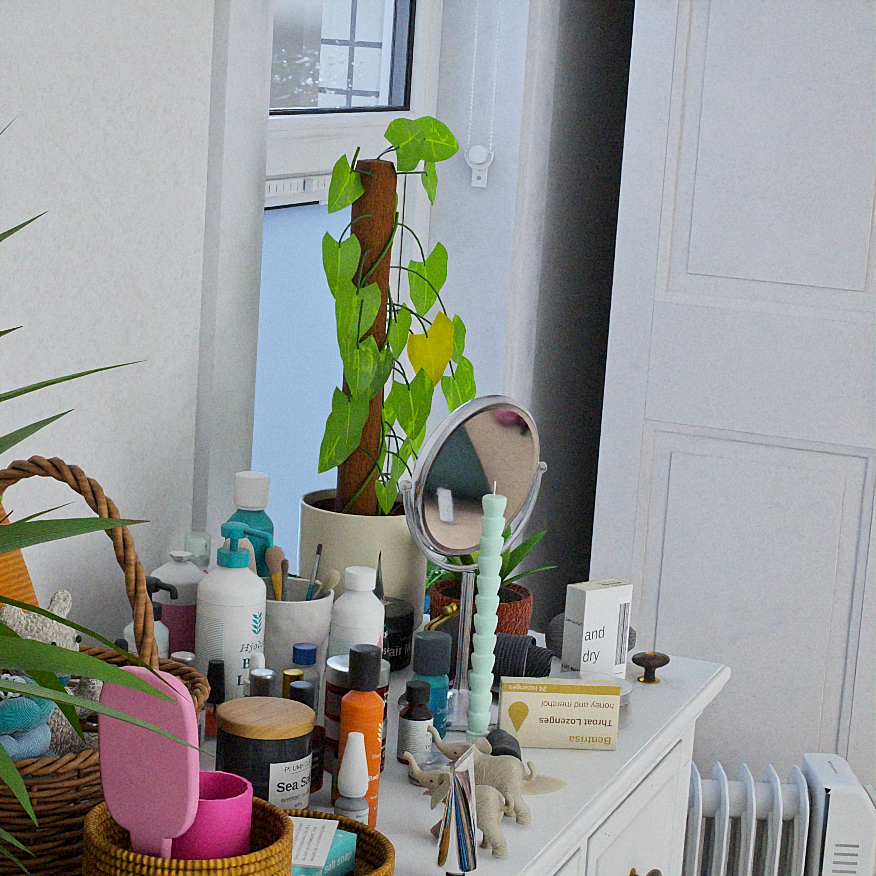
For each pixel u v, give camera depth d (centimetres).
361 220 239.3
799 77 319.5
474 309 336.0
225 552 206.8
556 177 351.9
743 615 335.1
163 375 234.0
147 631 167.6
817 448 326.6
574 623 224.1
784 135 321.6
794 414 326.8
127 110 219.5
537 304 344.7
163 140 227.3
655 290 331.8
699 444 333.8
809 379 325.2
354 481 244.6
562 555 382.2
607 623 225.1
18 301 204.9
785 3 318.7
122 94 218.1
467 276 335.6
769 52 320.6
